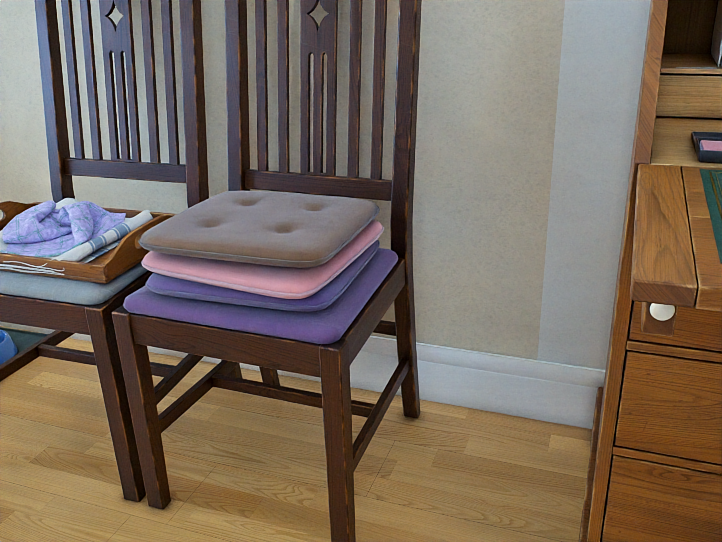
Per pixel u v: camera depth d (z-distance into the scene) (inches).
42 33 64.53
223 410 69.71
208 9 63.03
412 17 52.82
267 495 58.30
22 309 53.75
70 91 65.66
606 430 42.29
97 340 52.23
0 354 78.41
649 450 41.81
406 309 60.44
